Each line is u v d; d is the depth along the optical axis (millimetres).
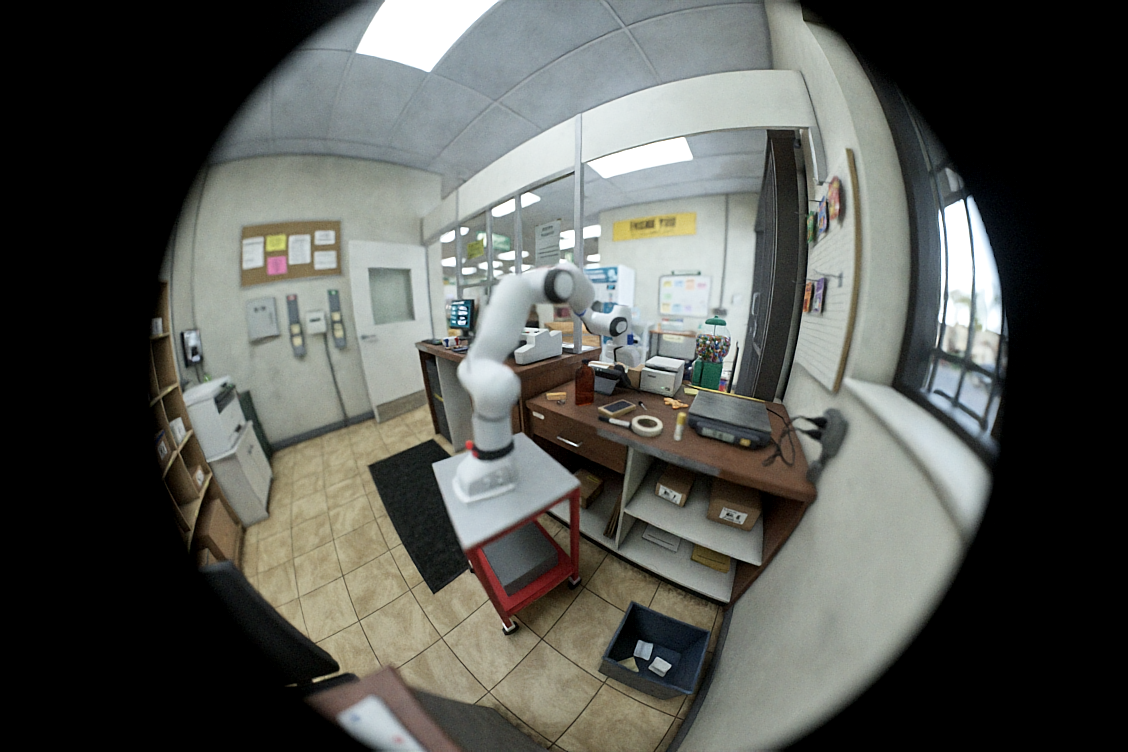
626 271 3585
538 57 876
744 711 160
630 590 870
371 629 515
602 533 1108
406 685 146
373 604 629
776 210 836
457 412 1833
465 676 461
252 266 1000
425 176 2180
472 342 1269
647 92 743
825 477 442
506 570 712
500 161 1393
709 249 3097
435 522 1174
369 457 1656
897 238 261
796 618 271
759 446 693
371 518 1098
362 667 335
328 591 582
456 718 159
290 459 1365
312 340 1674
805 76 312
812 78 275
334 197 1478
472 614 722
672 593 833
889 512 176
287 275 1328
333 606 526
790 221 801
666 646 592
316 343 1713
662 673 494
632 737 265
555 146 1116
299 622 348
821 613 209
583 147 1025
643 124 819
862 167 259
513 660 560
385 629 543
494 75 996
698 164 2143
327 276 1665
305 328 1595
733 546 682
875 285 337
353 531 971
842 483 354
